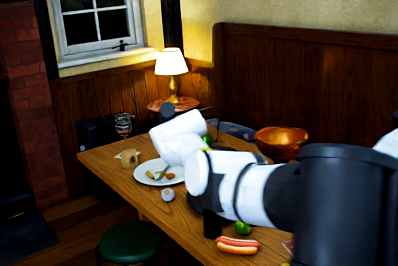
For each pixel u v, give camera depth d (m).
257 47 2.594
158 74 3.101
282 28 2.377
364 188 0.445
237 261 1.233
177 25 3.318
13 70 2.753
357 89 2.087
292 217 0.495
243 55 2.718
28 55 2.784
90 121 3.041
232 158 0.716
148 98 3.406
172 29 3.367
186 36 3.275
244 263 1.222
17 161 3.297
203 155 0.699
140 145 2.140
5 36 2.677
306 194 0.469
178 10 3.257
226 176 0.659
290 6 2.362
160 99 3.352
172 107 0.951
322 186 0.454
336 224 0.439
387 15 1.916
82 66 3.028
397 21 1.885
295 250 0.470
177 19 3.298
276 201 0.519
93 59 3.020
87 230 2.787
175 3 3.267
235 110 2.925
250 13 2.636
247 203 0.585
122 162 1.888
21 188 3.120
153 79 3.391
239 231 1.332
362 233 0.437
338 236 0.436
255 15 2.604
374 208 0.448
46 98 2.919
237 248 1.245
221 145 2.066
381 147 0.553
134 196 1.643
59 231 2.799
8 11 2.653
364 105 2.076
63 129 3.058
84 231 2.778
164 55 3.069
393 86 1.928
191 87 3.395
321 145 0.464
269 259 1.231
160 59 3.090
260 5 2.549
